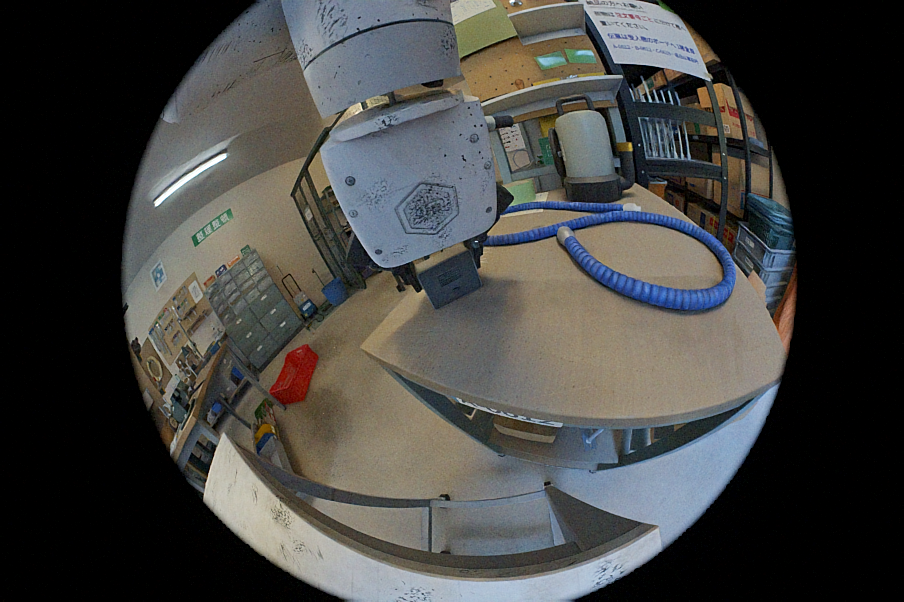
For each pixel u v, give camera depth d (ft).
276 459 1.446
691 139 1.600
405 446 2.358
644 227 0.596
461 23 0.812
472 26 0.819
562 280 0.565
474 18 0.734
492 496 1.388
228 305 4.535
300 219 8.699
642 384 0.215
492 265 0.807
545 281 0.594
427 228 0.402
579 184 1.004
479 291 0.684
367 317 6.599
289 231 8.154
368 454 2.257
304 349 4.754
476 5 0.588
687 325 0.224
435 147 0.262
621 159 0.810
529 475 1.513
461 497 1.460
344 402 3.444
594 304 0.433
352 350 5.140
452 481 1.711
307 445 2.361
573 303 0.470
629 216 0.663
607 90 0.821
